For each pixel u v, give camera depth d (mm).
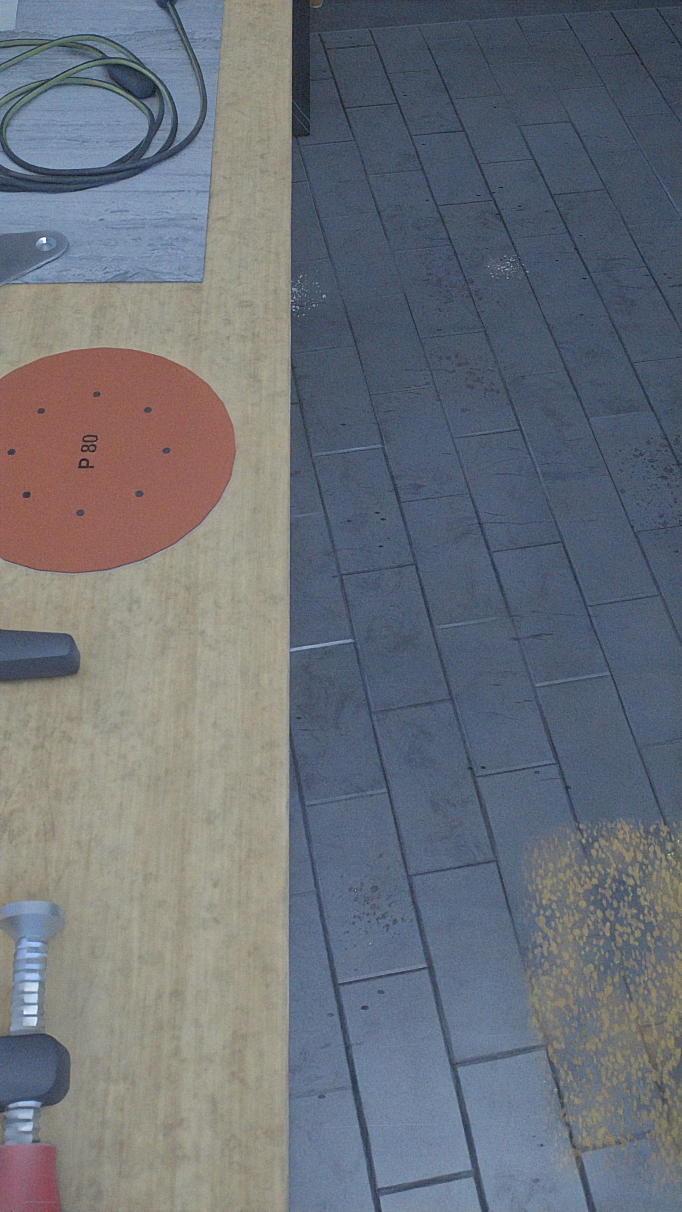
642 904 1174
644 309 1682
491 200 1822
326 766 1258
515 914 1167
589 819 1227
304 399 1567
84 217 550
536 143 1911
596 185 1849
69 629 418
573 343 1638
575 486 1487
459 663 1334
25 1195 292
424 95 1986
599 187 1846
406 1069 1080
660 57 2074
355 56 2055
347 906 1169
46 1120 324
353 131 1922
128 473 459
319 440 1525
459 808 1232
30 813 378
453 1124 1052
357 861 1197
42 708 400
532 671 1330
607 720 1295
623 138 1925
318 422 1543
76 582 430
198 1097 329
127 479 457
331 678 1321
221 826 376
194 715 399
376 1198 1016
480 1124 1052
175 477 458
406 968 1135
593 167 1877
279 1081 332
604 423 1551
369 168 1863
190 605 425
